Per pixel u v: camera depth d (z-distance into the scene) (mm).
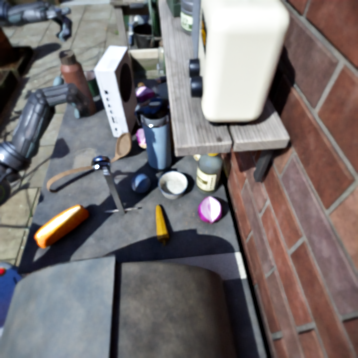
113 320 369
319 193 333
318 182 333
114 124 900
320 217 336
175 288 423
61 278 403
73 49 3242
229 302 599
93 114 1030
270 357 568
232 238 698
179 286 430
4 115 2431
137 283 405
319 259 346
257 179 477
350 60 263
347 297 295
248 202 638
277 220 474
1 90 2474
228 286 621
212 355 399
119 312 376
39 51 3217
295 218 410
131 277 410
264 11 243
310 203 357
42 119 437
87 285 387
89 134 960
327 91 308
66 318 363
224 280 631
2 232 1672
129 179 826
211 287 483
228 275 637
